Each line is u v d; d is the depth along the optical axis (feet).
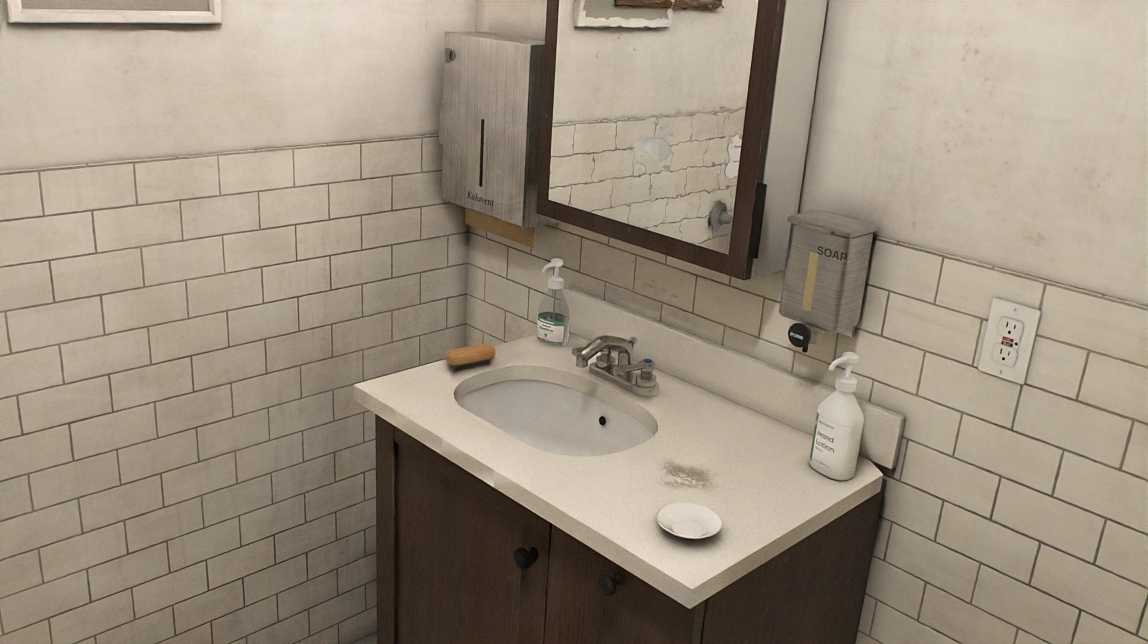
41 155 5.258
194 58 5.686
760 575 4.551
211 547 6.672
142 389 6.008
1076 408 4.500
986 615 5.021
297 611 7.358
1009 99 4.472
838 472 5.002
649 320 6.248
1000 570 4.919
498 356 6.292
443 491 5.531
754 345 5.752
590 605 4.746
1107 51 4.146
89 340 5.695
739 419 5.642
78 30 5.213
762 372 5.666
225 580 6.827
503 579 5.276
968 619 5.099
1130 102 4.121
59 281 5.485
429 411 5.472
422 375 5.931
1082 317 4.404
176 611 6.619
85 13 5.157
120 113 5.483
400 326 7.285
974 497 4.945
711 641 4.396
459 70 6.645
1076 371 4.468
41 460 5.694
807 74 5.048
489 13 6.881
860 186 5.092
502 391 6.198
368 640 7.887
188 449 6.342
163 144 5.701
